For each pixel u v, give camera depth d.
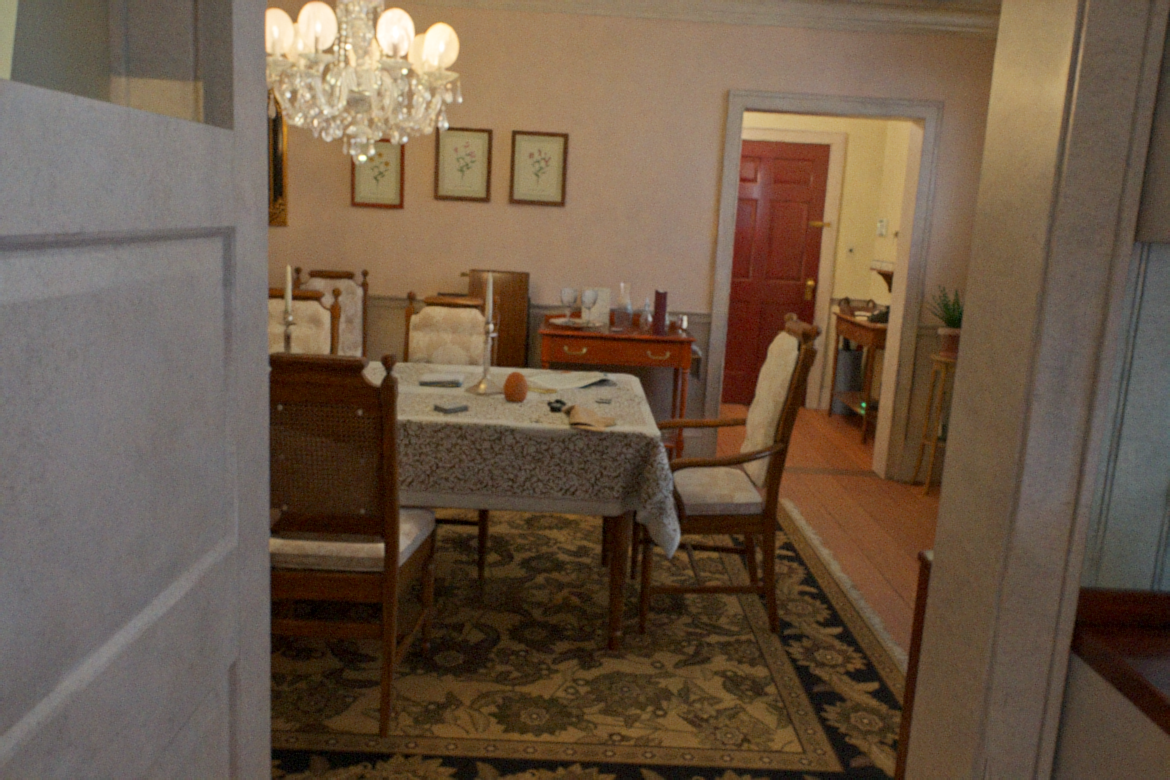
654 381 5.350
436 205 5.160
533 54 5.027
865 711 2.815
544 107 5.076
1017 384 1.216
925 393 5.383
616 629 3.090
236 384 1.170
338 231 5.178
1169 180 1.092
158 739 0.997
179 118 0.969
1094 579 1.248
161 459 0.977
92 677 0.853
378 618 3.257
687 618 3.397
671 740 2.601
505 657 3.027
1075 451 1.197
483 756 2.476
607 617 3.368
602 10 4.981
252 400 1.228
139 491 0.931
